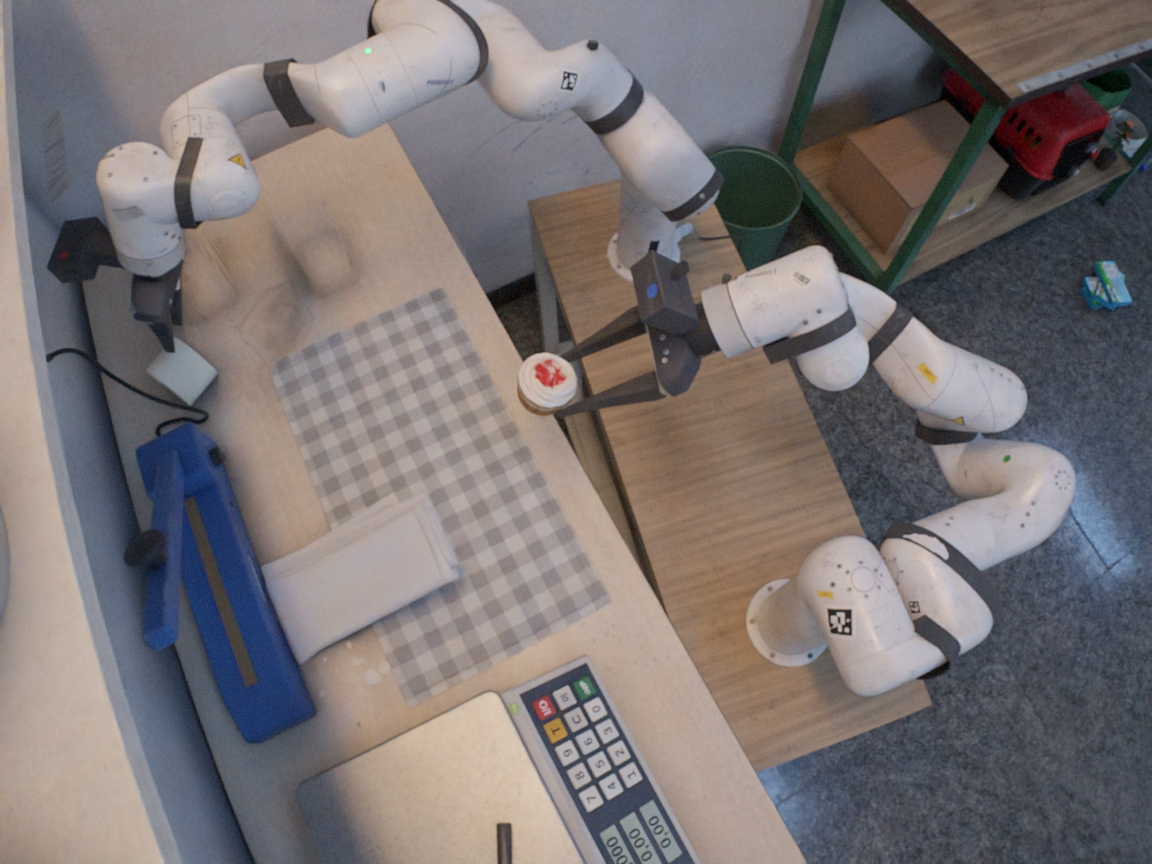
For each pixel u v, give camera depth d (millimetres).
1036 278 2109
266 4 1015
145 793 302
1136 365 1997
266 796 825
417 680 878
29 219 1028
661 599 1077
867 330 844
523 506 961
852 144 1794
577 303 1258
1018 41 1256
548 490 969
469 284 1092
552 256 1295
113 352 1056
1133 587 1745
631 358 1218
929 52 1971
